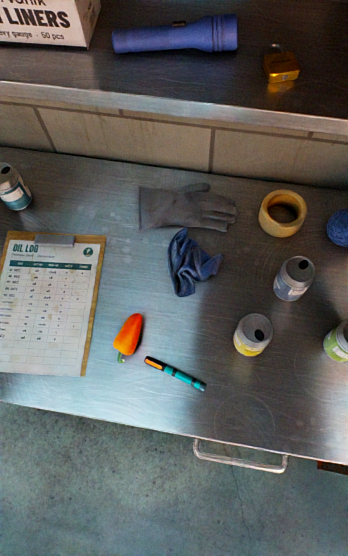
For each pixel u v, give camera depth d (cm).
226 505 151.2
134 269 94.4
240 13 60.1
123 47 55.8
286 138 89.2
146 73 56.2
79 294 92.0
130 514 150.9
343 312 89.5
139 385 84.9
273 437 80.7
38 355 87.3
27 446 160.3
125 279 93.5
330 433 80.7
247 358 86.3
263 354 86.6
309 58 56.5
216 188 101.8
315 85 54.7
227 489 153.1
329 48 57.1
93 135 99.4
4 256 96.0
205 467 156.1
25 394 84.9
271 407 82.7
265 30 58.7
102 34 59.3
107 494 153.5
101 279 93.7
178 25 54.5
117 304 91.4
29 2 52.4
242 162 99.0
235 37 54.0
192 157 100.5
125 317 90.3
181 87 55.2
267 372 85.2
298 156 93.8
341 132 54.6
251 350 79.7
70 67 57.0
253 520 149.2
